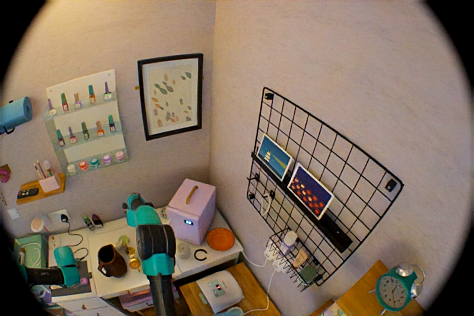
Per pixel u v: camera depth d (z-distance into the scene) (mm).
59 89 672
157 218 653
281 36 562
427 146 290
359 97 410
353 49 382
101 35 660
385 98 353
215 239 1187
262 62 675
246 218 1078
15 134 617
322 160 559
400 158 352
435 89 247
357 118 430
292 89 592
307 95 549
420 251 314
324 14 410
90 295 771
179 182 1333
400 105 326
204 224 1113
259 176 826
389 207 374
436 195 281
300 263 624
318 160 549
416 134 308
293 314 865
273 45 604
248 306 980
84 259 932
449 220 251
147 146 1082
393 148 363
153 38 790
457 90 204
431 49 226
